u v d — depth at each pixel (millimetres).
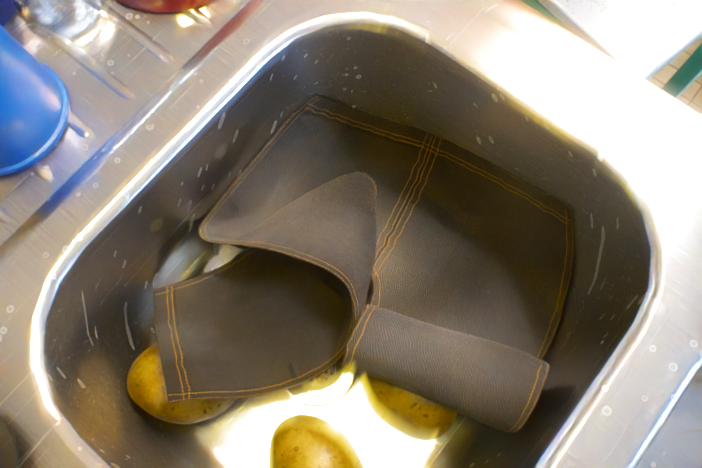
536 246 581
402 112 607
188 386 496
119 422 487
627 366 419
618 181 469
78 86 498
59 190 469
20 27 516
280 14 509
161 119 482
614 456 401
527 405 455
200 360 512
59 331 456
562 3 632
